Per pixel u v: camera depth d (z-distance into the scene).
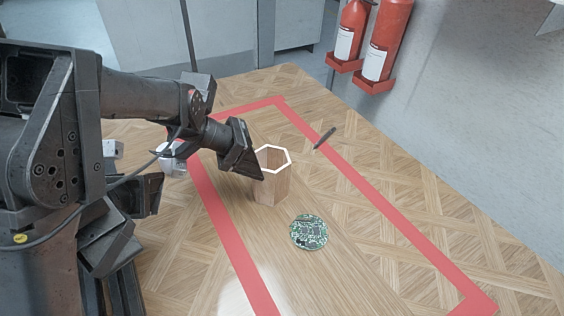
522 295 0.556
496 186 1.014
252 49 2.417
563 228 0.875
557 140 0.820
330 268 0.575
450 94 1.056
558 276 0.587
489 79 0.926
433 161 1.213
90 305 0.468
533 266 0.601
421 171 0.787
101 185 0.245
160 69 2.130
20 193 0.189
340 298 0.534
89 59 0.218
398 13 1.027
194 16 2.021
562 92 0.778
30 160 0.184
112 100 0.274
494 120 0.951
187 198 0.681
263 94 1.029
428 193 0.731
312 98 1.027
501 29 0.855
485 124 0.980
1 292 0.226
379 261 0.591
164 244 0.594
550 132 0.829
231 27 2.206
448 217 0.680
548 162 0.856
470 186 1.101
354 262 0.587
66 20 3.229
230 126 0.568
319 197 0.704
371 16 1.260
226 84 1.066
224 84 1.065
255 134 0.865
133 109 0.311
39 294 0.228
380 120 1.410
